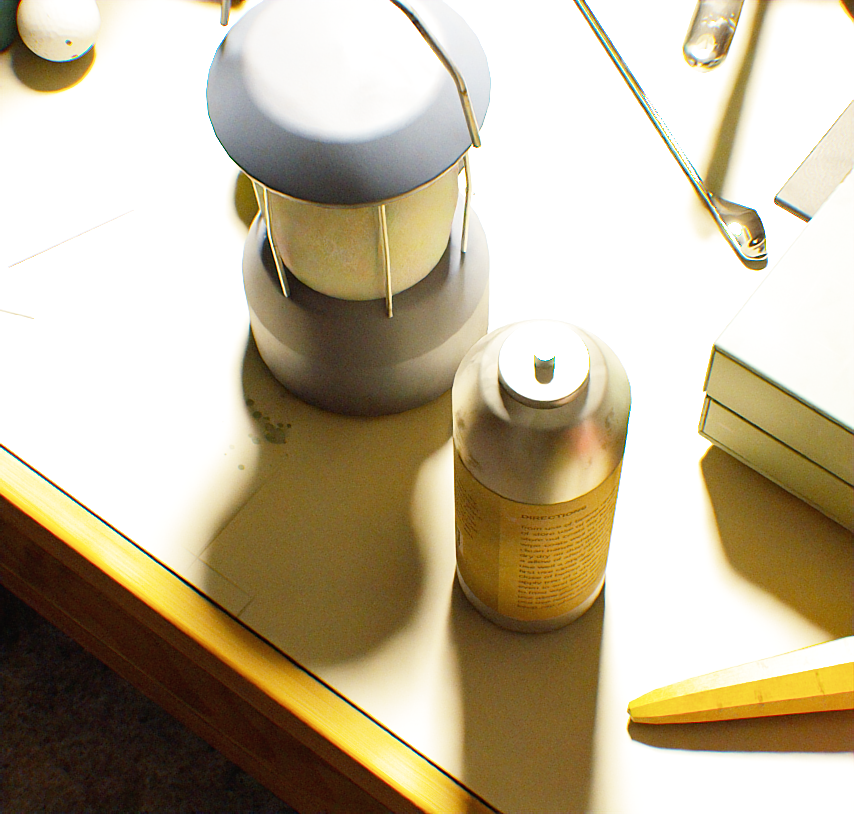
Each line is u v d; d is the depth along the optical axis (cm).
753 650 83.0
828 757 80.7
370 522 86.4
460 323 85.0
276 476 87.6
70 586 155.4
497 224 94.0
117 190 95.3
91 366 90.6
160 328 91.5
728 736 81.2
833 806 79.7
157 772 168.3
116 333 91.5
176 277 92.9
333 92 72.5
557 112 97.1
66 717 171.0
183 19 100.6
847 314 80.0
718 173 95.1
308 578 85.2
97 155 96.4
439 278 83.2
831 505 83.5
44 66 99.3
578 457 68.9
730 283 92.0
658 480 87.1
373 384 85.6
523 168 95.5
